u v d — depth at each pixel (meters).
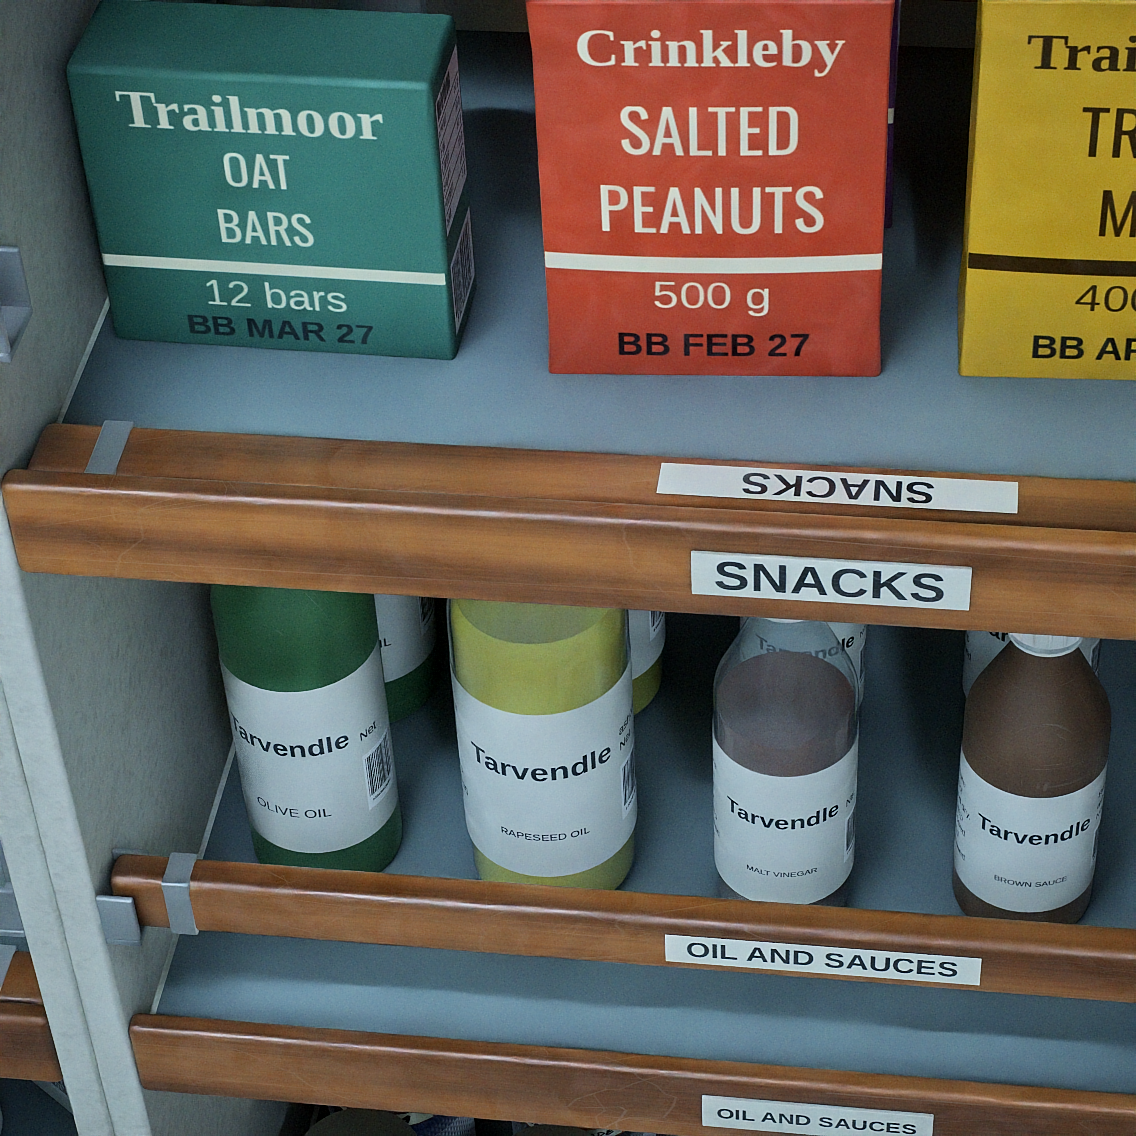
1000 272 1.081
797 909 1.186
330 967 1.323
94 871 1.212
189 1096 1.395
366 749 1.305
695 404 1.108
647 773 1.404
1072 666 1.226
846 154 1.049
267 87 1.060
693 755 1.412
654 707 1.438
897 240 1.180
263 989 1.316
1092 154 1.040
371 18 1.083
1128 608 1.022
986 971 1.178
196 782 1.372
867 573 1.025
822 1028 1.285
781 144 1.046
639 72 1.031
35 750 1.154
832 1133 1.251
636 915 1.188
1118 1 0.996
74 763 1.175
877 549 1.019
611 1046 1.283
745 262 1.083
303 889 1.207
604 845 1.316
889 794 1.387
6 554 1.081
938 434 1.089
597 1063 1.248
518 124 1.255
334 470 1.064
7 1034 1.288
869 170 1.054
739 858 1.296
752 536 1.023
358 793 1.318
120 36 1.082
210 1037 1.270
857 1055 1.273
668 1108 1.258
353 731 1.292
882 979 1.190
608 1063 1.248
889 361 1.122
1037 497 1.035
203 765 1.383
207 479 1.064
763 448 1.087
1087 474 1.068
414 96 1.052
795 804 1.259
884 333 1.135
